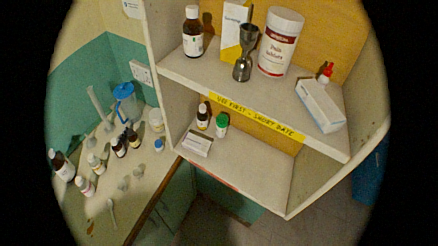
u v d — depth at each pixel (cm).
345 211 150.6
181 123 59.2
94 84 78.2
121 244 53.2
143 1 27.5
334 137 27.7
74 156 71.0
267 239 135.2
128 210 60.6
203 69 36.7
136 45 69.7
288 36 30.1
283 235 137.4
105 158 72.6
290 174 56.9
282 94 33.6
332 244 131.8
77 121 74.5
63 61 58.7
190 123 67.2
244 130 66.4
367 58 27.7
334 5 29.6
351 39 31.3
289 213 46.0
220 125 58.9
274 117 29.5
